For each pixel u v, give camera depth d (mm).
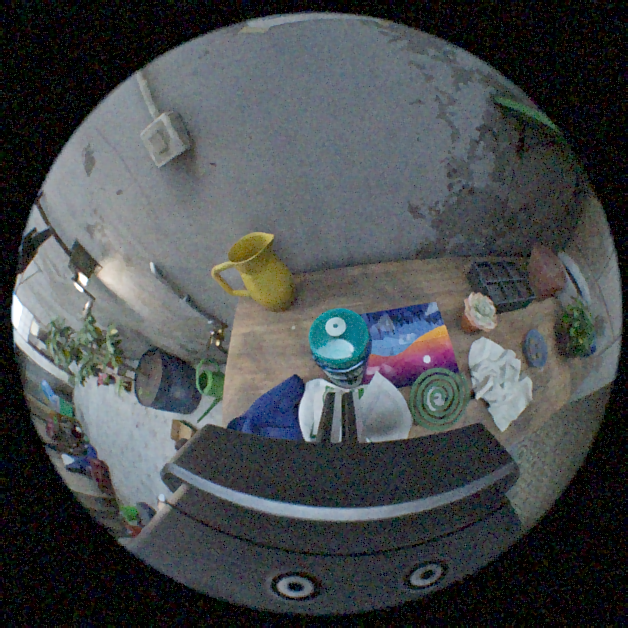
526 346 244
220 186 276
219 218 340
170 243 372
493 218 298
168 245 376
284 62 80
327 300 441
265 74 98
